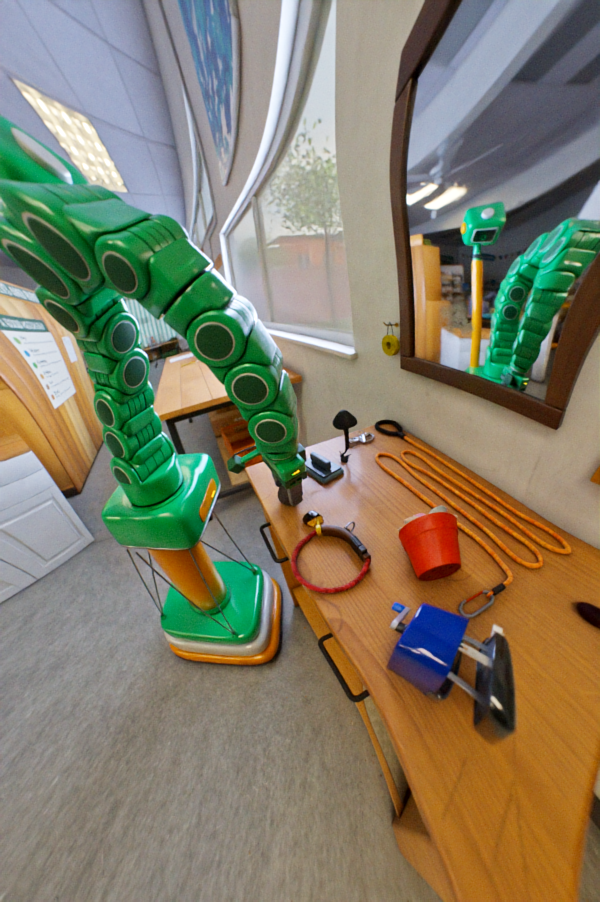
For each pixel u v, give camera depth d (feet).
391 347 2.444
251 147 3.707
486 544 1.423
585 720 0.801
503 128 1.128
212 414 9.174
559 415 1.231
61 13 8.269
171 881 1.983
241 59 3.259
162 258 0.845
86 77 9.402
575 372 1.098
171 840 2.059
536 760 0.745
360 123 1.808
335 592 1.356
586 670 0.878
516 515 1.582
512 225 1.158
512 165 1.114
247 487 5.693
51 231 0.763
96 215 0.761
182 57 5.746
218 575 3.015
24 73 9.890
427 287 1.885
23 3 8.372
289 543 1.721
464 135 1.244
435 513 1.345
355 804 1.998
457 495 1.867
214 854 1.987
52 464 6.087
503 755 0.744
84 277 0.886
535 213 1.079
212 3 3.395
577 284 1.024
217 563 3.655
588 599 1.050
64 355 7.670
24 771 2.514
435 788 0.708
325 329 4.079
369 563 1.450
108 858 2.103
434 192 1.447
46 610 3.707
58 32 8.623
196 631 2.692
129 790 2.244
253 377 1.187
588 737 0.782
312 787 2.059
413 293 2.042
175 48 6.052
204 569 2.702
